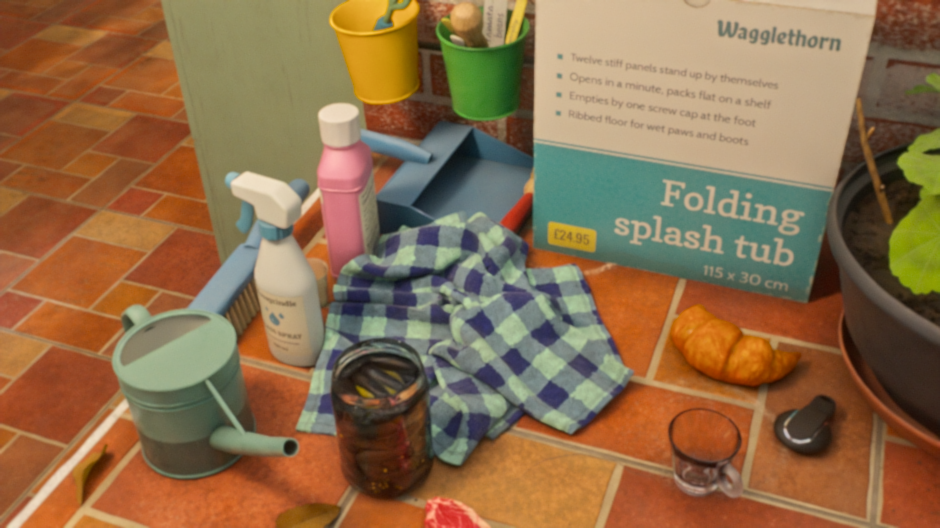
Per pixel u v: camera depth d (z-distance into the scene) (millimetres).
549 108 1075
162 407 863
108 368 1961
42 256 2275
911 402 893
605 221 1135
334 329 1068
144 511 892
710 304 1103
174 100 2881
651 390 997
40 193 2494
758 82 970
